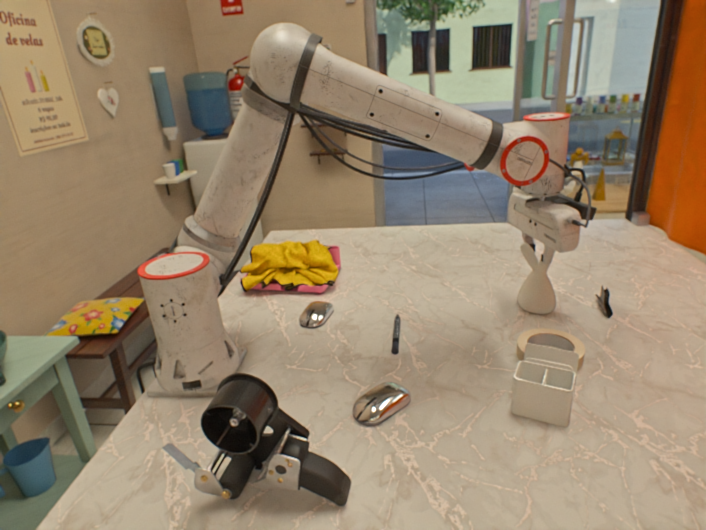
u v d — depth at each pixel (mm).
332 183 3559
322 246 1249
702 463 625
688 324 933
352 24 3115
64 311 2040
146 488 650
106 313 1892
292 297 1164
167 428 758
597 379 798
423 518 578
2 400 1240
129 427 767
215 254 897
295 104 738
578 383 792
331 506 603
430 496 607
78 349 1770
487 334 949
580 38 2257
